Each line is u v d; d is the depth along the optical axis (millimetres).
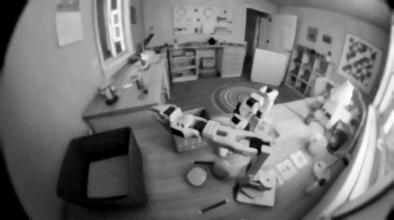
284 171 420
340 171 334
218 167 417
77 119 461
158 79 895
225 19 2508
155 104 636
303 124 657
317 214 167
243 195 348
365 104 934
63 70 324
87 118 529
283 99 2354
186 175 429
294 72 2593
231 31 2806
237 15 2564
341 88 305
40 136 150
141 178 361
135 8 1479
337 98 474
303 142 539
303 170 406
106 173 353
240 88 2653
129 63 1439
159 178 408
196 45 2484
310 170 397
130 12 1292
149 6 1915
